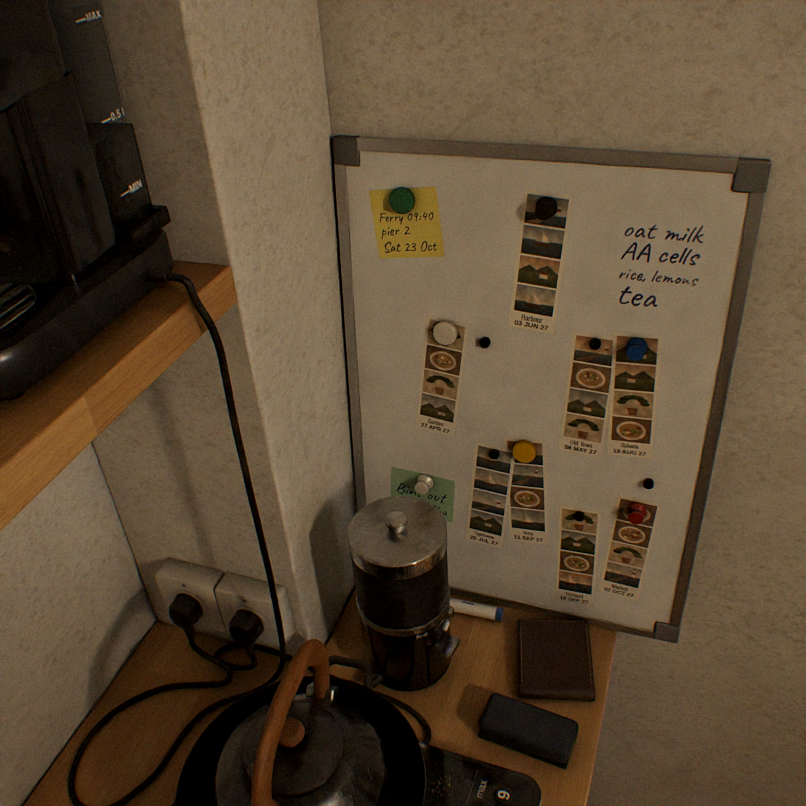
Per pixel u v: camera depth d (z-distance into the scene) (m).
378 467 1.034
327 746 0.726
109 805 0.869
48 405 0.536
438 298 0.889
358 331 0.946
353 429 1.015
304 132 0.788
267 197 0.739
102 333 0.613
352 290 0.920
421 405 0.965
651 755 1.277
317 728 0.740
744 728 1.166
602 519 0.955
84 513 0.923
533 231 0.816
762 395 0.853
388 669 0.950
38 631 0.876
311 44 0.774
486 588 1.071
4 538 0.810
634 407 0.871
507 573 1.046
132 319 0.628
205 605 0.978
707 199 0.744
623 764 1.316
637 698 1.207
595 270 0.814
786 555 0.962
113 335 0.609
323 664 0.783
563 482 0.949
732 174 0.726
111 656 1.010
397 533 0.875
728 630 1.065
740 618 1.045
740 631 1.058
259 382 0.778
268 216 0.746
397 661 0.935
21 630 0.851
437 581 0.883
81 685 0.960
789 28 0.654
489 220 0.827
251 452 0.832
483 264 0.852
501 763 0.891
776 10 0.649
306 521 0.935
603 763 1.333
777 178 0.725
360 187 0.858
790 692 1.092
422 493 1.007
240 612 0.947
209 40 0.617
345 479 1.033
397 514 0.879
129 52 0.615
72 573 0.918
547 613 1.052
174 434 0.858
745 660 1.086
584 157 0.762
